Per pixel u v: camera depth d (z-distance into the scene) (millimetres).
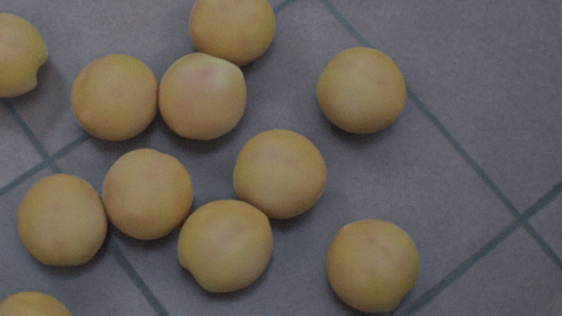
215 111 901
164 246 917
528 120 959
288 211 879
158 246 917
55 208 855
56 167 950
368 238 841
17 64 925
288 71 986
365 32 1002
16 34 928
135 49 1000
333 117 921
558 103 966
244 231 847
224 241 841
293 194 867
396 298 839
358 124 911
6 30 927
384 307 844
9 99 980
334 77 909
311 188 872
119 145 958
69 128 966
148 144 958
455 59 988
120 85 901
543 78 978
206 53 949
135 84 907
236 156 951
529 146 948
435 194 931
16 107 976
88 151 956
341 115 911
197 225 853
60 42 1005
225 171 945
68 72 991
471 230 916
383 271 828
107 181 881
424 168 942
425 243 912
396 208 926
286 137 882
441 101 970
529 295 888
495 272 898
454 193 931
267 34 945
